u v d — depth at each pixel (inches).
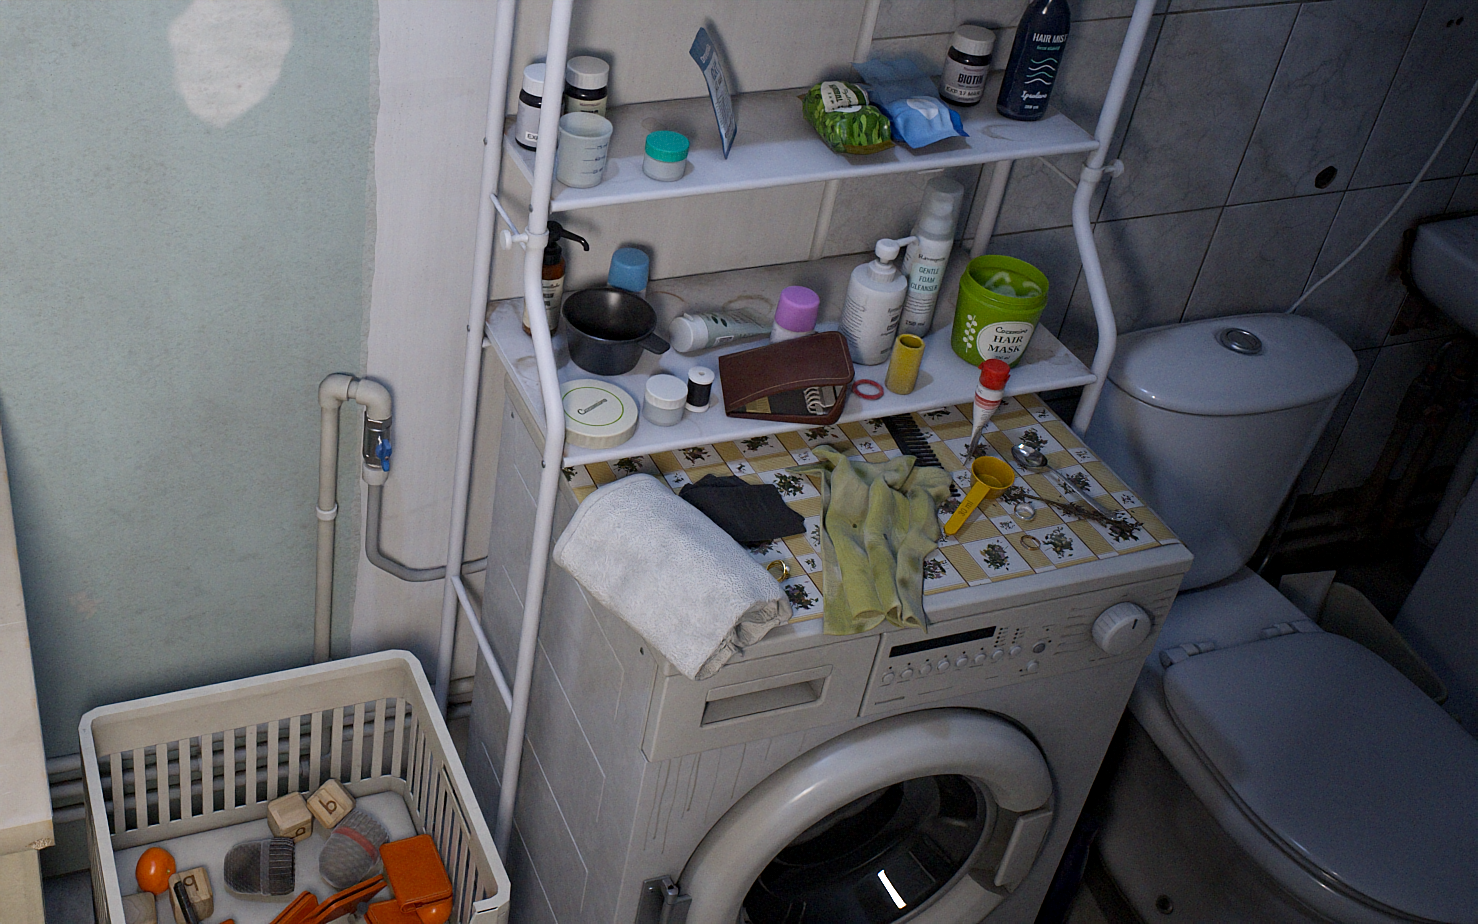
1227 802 77.70
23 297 67.77
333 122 67.59
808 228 78.58
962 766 65.85
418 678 73.82
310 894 72.50
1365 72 83.49
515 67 68.78
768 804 64.77
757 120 70.17
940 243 70.83
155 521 76.44
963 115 71.61
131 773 83.82
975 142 69.49
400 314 74.11
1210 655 83.57
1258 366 81.69
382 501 80.07
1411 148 87.70
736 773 64.33
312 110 66.99
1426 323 93.74
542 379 64.46
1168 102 80.54
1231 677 82.06
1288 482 86.05
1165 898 87.83
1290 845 74.26
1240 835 76.95
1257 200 86.33
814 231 78.76
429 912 72.23
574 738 69.65
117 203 66.67
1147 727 82.64
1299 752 78.07
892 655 62.77
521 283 75.21
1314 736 78.95
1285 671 82.55
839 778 64.25
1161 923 87.64
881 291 69.64
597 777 67.41
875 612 60.98
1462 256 88.07
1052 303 86.00
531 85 65.31
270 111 66.44
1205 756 78.91
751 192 76.31
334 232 70.58
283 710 75.07
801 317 70.22
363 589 82.99
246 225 69.07
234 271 70.15
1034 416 72.28
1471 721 99.01
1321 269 90.98
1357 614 95.59
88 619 78.54
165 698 72.05
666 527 60.28
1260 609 88.70
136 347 70.79
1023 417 72.22
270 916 74.18
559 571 69.16
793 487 67.40
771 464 68.60
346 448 77.47
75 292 68.38
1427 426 102.40
